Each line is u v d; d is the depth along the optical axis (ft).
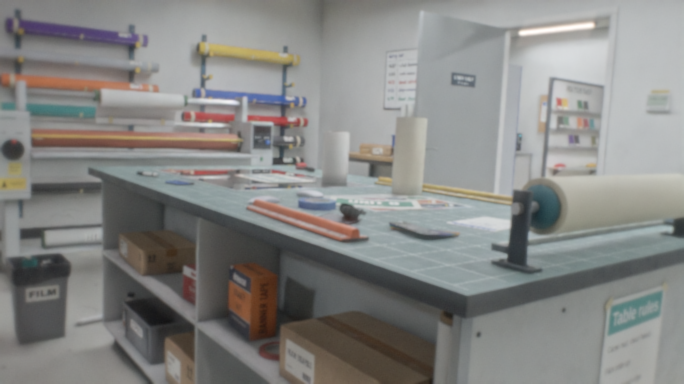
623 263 3.872
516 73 17.212
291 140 21.485
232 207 5.503
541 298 3.303
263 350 5.367
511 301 3.125
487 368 3.359
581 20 13.895
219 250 6.199
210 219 5.359
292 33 21.612
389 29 19.302
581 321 3.964
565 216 3.498
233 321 6.007
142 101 13.705
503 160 17.330
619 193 3.892
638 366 4.610
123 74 18.065
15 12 15.951
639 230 5.255
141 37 17.714
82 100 17.420
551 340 3.753
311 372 4.528
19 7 16.079
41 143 12.402
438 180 14.713
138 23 18.149
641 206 4.079
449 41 14.346
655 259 4.175
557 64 27.303
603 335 4.189
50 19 16.604
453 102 14.685
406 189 7.137
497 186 16.333
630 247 4.391
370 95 20.212
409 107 17.787
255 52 20.152
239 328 5.875
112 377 8.200
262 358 5.277
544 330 3.686
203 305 6.161
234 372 6.496
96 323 10.317
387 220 5.162
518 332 3.508
